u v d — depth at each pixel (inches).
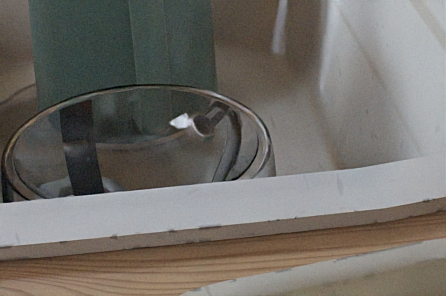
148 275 9.42
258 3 24.12
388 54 17.75
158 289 9.24
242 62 24.05
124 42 19.59
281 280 7.99
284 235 9.87
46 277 9.44
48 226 9.84
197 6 20.23
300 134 21.13
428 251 8.22
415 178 10.31
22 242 9.63
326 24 21.57
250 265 9.49
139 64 18.36
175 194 10.24
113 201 10.17
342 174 10.43
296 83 22.90
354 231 9.87
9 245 9.60
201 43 20.64
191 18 20.15
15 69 24.26
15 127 21.81
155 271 9.46
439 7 15.67
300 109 22.01
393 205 9.92
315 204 9.99
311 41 22.59
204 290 7.92
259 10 24.14
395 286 8.07
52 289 9.28
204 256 9.63
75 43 19.73
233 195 10.18
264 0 24.03
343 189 10.20
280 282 7.97
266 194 10.18
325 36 21.57
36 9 20.10
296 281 7.97
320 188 10.23
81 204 10.15
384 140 17.60
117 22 19.40
